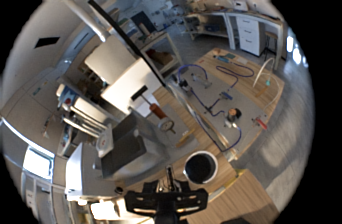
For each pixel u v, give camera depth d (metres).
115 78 1.035
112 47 0.800
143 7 4.075
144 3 3.849
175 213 0.086
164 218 0.077
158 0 3.870
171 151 0.428
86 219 0.681
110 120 0.458
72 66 2.700
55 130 1.511
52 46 1.259
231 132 0.306
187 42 2.535
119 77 1.038
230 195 0.217
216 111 0.382
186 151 0.392
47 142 1.146
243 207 0.147
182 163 0.378
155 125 0.549
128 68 1.014
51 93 1.788
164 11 4.656
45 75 1.659
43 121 1.247
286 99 0.485
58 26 0.828
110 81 1.031
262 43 0.747
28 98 0.897
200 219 0.214
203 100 0.444
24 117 0.698
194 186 0.300
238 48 1.359
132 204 0.123
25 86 0.798
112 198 0.437
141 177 0.430
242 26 0.784
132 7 3.857
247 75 0.355
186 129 0.443
